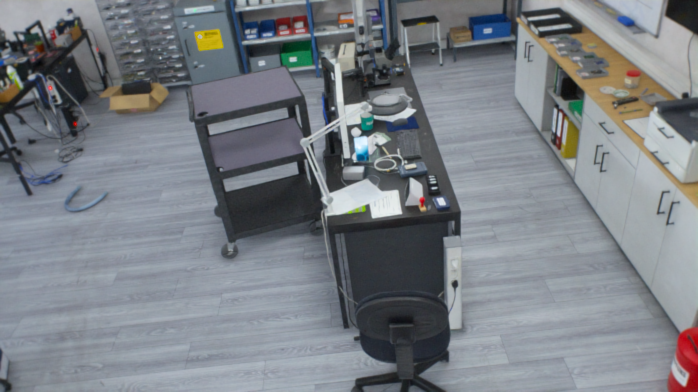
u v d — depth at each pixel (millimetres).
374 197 2982
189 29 5908
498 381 2838
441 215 2818
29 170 5263
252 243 3986
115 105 6008
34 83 5124
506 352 2980
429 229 2927
